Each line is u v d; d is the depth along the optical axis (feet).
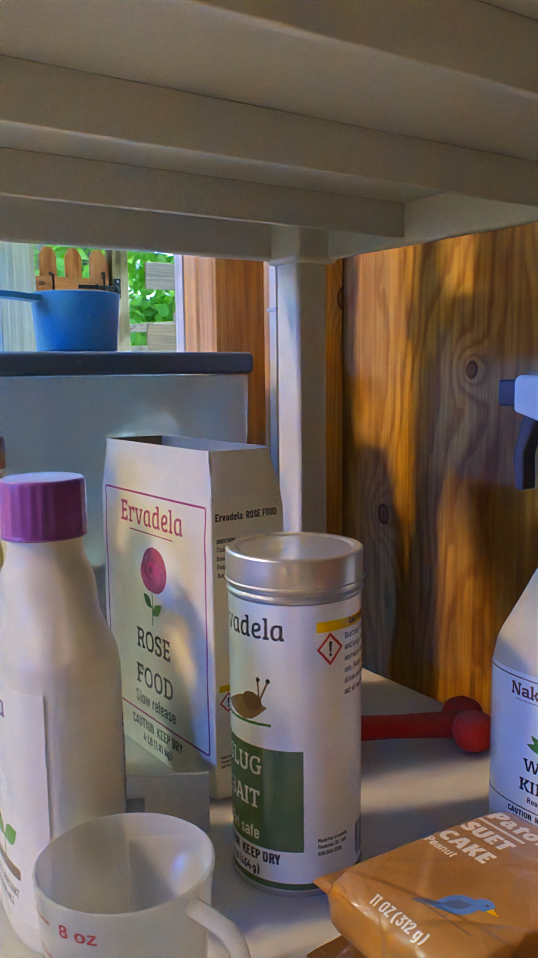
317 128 1.518
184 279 3.572
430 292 2.800
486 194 1.781
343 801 1.529
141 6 1.047
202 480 1.783
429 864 1.252
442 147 1.695
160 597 1.969
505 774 1.673
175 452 1.866
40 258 13.473
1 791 1.394
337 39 0.925
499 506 2.637
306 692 1.467
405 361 2.927
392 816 1.791
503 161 1.799
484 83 1.071
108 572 2.199
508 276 2.529
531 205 1.883
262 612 1.461
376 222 2.256
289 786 1.491
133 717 2.155
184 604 1.881
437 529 2.870
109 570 2.192
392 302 2.955
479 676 2.770
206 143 1.396
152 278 14.673
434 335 2.802
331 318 3.140
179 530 1.871
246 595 1.475
